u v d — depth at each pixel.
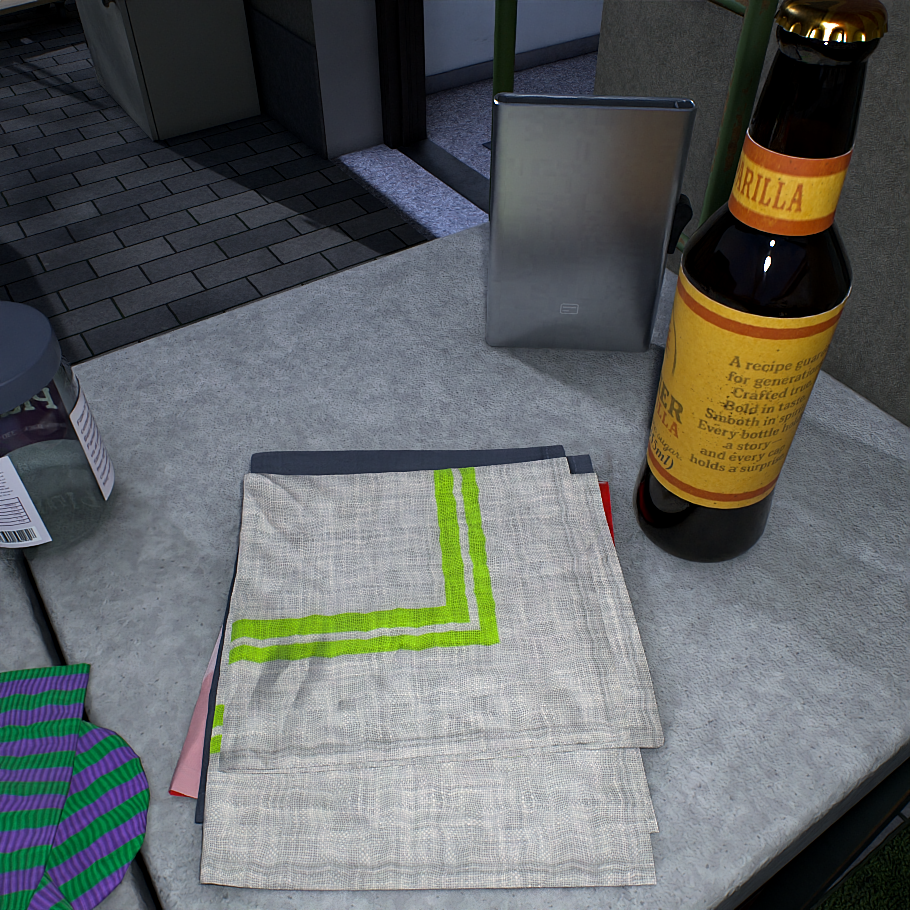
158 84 2.474
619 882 0.287
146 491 0.420
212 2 2.421
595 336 0.492
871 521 0.405
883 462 0.433
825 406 0.464
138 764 0.317
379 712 0.321
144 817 0.302
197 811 0.301
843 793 0.313
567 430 0.451
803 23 0.241
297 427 0.453
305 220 2.224
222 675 0.333
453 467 0.416
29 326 0.351
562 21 2.954
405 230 2.185
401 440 0.446
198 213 2.253
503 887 0.287
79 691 0.337
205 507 0.412
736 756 0.321
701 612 0.368
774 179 0.270
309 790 0.305
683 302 0.313
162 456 0.437
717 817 0.305
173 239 2.159
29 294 1.986
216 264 2.073
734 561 0.388
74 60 3.069
